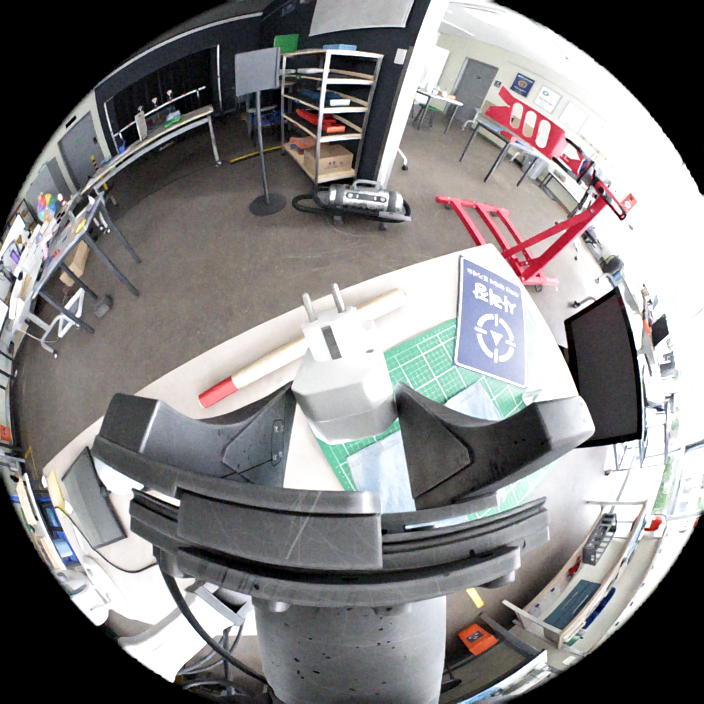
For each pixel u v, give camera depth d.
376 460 0.367
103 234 1.188
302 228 1.394
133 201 1.357
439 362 0.442
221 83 1.497
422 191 1.723
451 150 2.275
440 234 1.558
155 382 0.351
